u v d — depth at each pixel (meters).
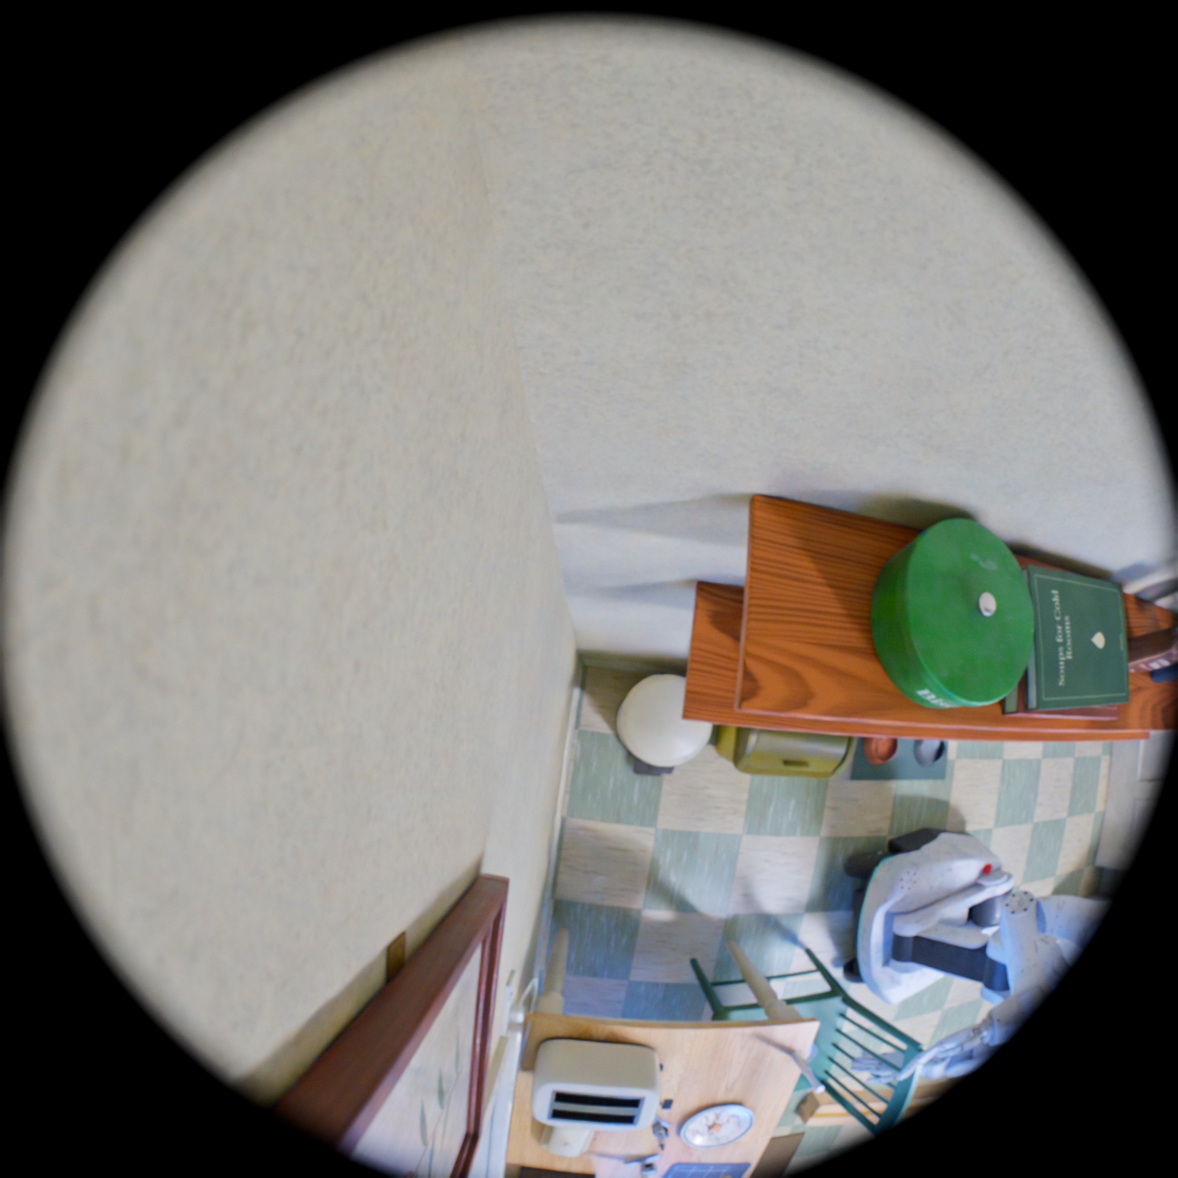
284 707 0.130
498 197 0.203
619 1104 0.716
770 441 0.397
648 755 1.409
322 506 0.139
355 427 0.148
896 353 0.262
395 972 0.215
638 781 1.750
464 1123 0.336
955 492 0.396
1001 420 0.282
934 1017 1.455
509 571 0.432
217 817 0.097
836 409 0.336
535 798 0.893
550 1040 0.892
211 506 0.090
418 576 0.228
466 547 0.298
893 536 0.477
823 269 0.217
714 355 0.310
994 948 0.852
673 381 0.346
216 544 0.094
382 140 0.102
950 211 0.148
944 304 0.208
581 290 0.270
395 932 0.224
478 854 0.431
